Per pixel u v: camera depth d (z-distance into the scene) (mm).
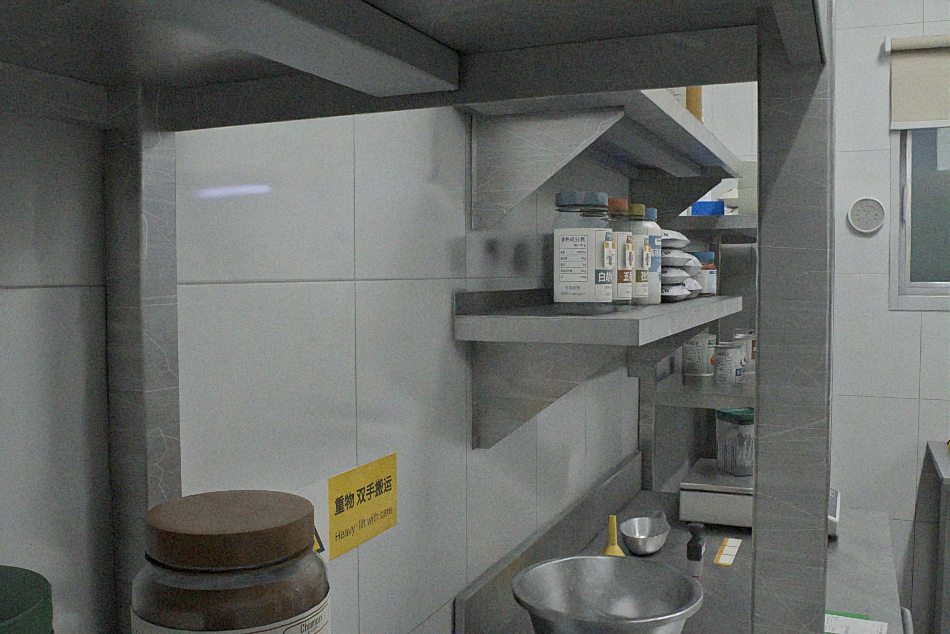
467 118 1236
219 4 364
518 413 1248
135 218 622
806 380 444
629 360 2130
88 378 627
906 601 3117
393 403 1051
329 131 913
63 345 606
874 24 3080
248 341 797
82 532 623
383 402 1028
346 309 950
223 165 760
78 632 619
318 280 900
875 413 3138
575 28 489
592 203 1164
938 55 2990
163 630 423
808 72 437
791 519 450
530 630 1344
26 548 578
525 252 1460
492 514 1345
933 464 3065
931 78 2998
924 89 3009
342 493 946
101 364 638
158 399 639
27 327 578
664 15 463
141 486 631
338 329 936
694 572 1574
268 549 435
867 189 3117
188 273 723
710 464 2056
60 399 604
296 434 868
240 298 785
